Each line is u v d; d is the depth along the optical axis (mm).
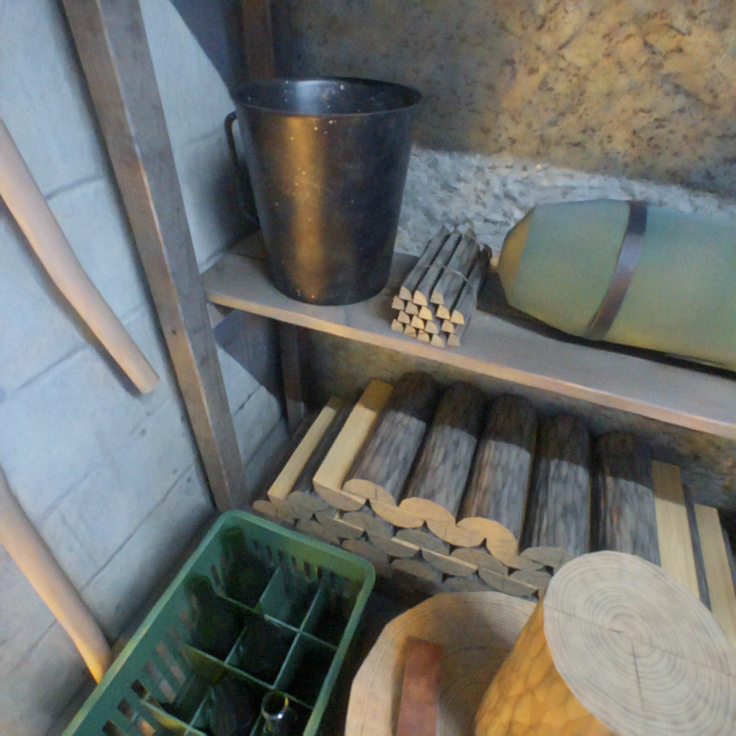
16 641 703
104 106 538
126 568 902
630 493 851
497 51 701
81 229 628
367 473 868
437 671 564
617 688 322
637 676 328
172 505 992
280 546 861
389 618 985
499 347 659
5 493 571
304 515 991
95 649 745
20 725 752
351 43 771
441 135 804
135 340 771
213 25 758
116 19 491
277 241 675
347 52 781
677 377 621
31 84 527
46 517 695
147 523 927
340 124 541
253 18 732
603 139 725
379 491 860
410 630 629
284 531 833
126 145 559
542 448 955
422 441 998
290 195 607
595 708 313
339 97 735
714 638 349
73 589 691
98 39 492
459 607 654
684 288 543
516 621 642
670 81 655
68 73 562
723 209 724
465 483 898
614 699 317
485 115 758
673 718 310
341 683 814
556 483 864
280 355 1288
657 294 553
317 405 1351
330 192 597
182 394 923
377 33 751
